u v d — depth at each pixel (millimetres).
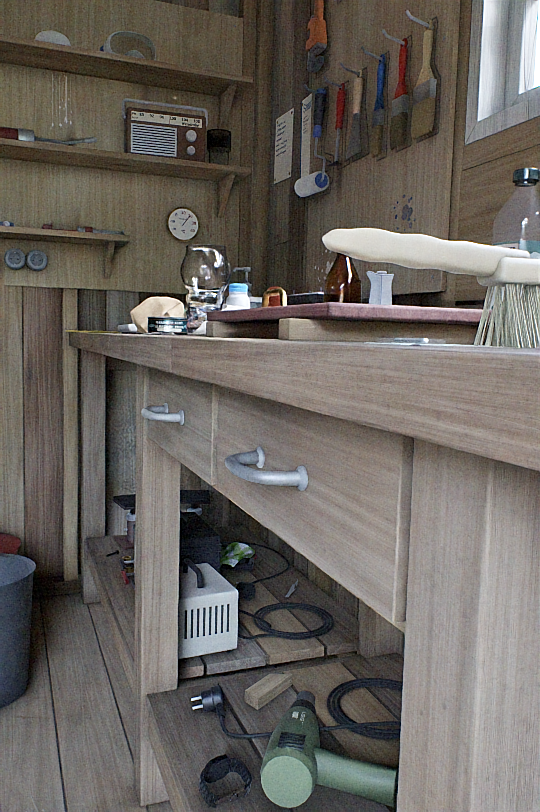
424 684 392
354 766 957
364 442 466
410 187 1425
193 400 892
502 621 349
